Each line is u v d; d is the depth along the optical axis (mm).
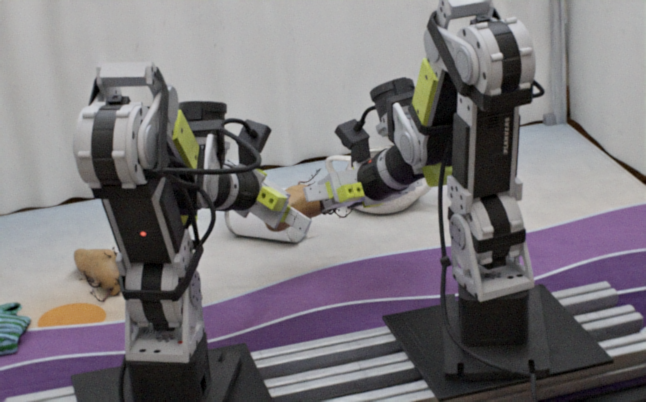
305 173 2550
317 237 2306
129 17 2428
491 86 1675
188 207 1687
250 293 2145
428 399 1767
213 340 2022
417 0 2545
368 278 2162
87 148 1543
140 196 1595
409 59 2579
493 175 1783
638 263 2137
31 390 1927
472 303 1810
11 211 2489
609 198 2358
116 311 2123
